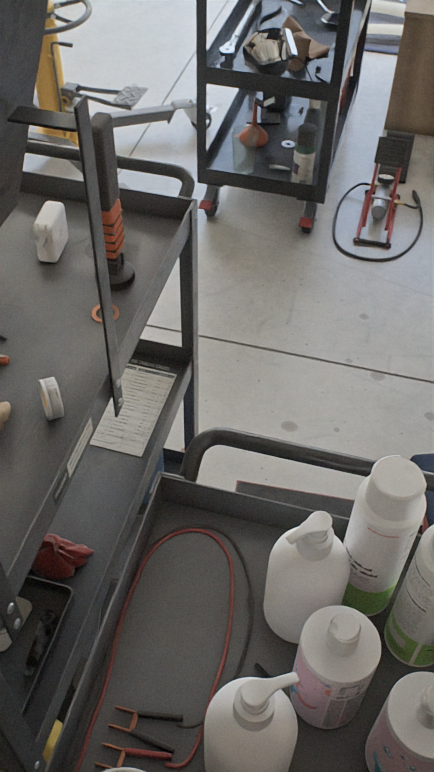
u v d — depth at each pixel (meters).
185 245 1.222
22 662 1.043
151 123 2.985
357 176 2.763
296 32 2.331
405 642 0.747
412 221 2.589
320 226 2.562
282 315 2.271
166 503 0.900
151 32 3.516
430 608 0.683
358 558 0.736
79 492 1.229
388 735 0.633
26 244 1.138
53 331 1.017
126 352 0.968
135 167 1.221
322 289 2.351
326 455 0.888
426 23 2.661
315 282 2.372
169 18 3.618
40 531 0.798
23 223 1.172
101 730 0.730
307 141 2.342
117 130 2.946
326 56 2.361
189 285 1.282
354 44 2.342
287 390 2.075
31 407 0.929
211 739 0.624
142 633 0.795
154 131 2.945
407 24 2.679
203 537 0.871
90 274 1.095
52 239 1.072
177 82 3.206
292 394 2.065
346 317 2.270
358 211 2.622
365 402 2.050
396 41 3.468
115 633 0.794
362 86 3.207
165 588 0.829
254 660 0.778
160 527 0.879
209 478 1.880
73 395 0.943
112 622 0.778
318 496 1.731
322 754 0.719
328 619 0.679
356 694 0.672
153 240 1.149
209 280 2.371
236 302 2.306
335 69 2.105
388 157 2.440
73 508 1.209
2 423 0.884
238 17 2.538
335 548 0.720
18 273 1.094
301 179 2.438
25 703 0.982
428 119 2.907
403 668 0.774
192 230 1.162
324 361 2.153
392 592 0.793
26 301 1.055
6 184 0.775
